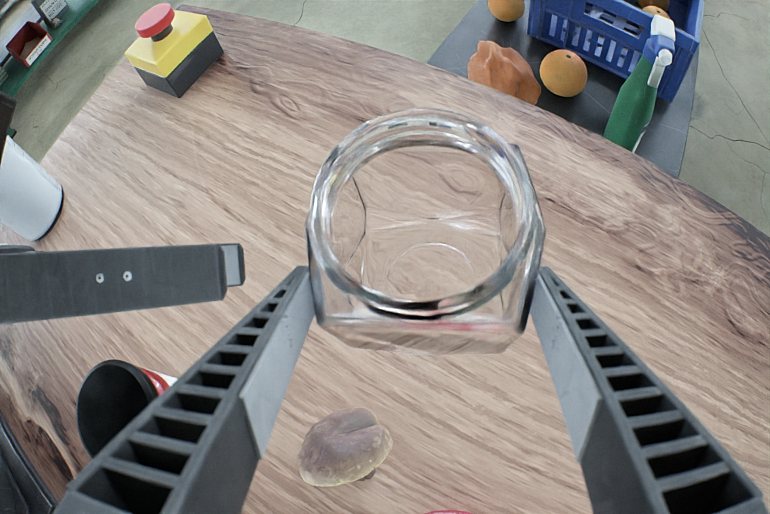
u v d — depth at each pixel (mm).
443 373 266
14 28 2085
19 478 230
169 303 119
